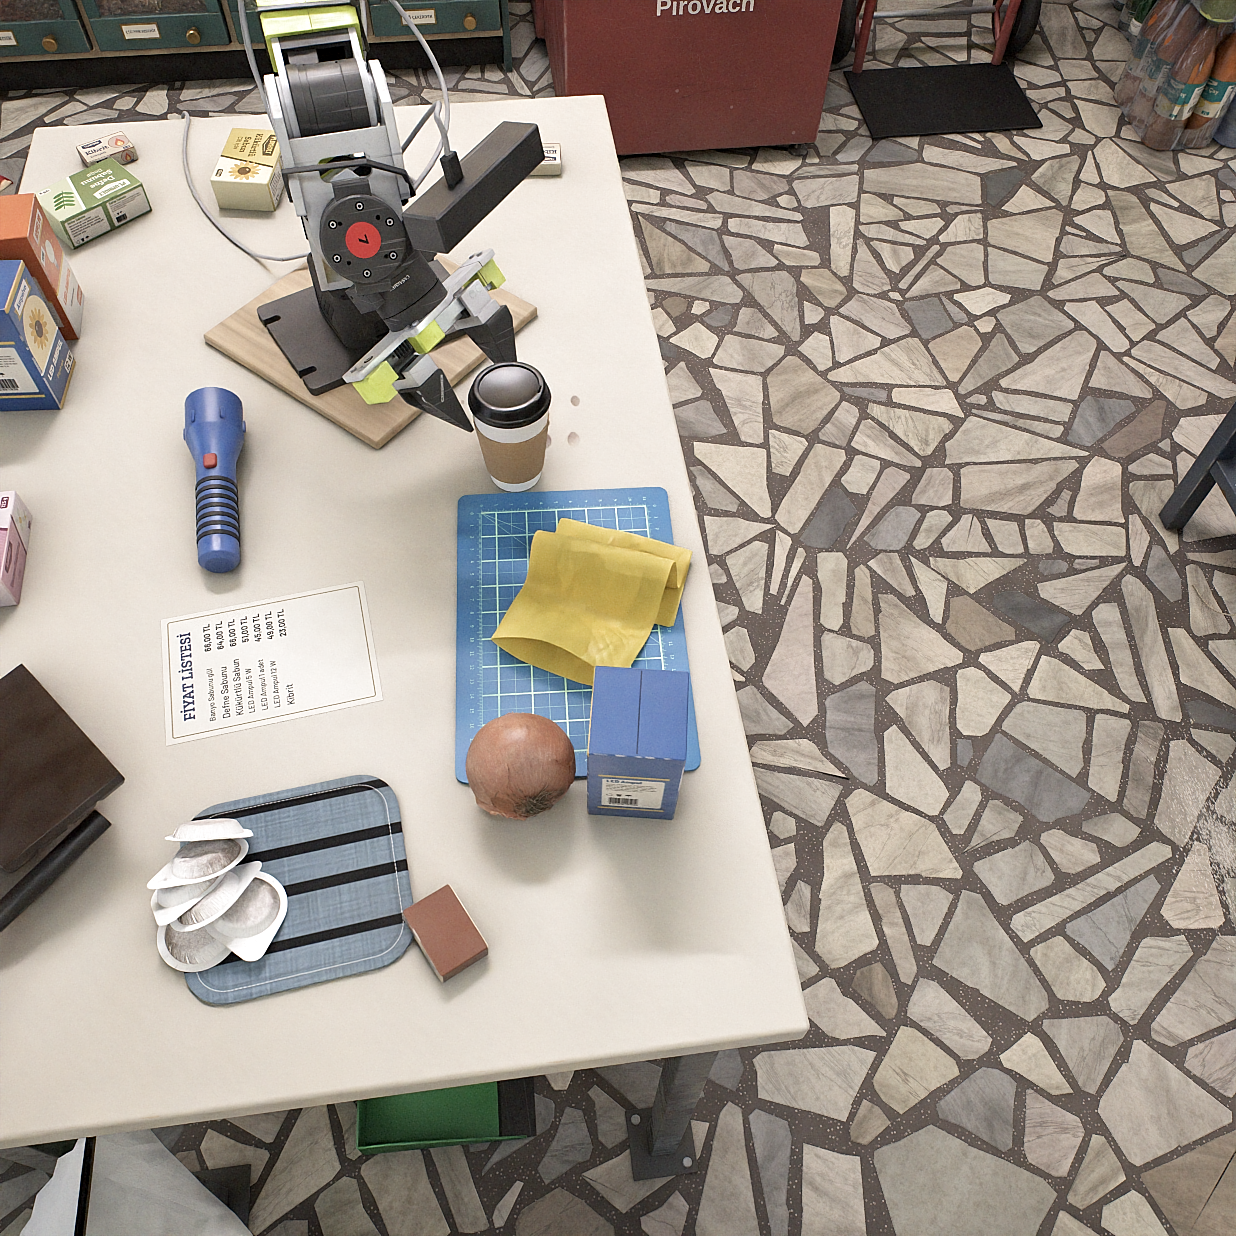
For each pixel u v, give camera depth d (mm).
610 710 702
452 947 719
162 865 763
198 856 725
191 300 1078
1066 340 2177
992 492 1957
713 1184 1343
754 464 1983
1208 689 1742
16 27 2402
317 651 860
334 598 888
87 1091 682
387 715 831
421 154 1215
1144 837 1604
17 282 921
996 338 2176
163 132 1228
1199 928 1531
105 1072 689
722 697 845
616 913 750
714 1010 716
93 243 1122
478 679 846
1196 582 1857
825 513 1924
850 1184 1346
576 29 2167
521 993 720
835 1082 1410
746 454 1996
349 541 920
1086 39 2787
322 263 950
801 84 2327
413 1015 711
